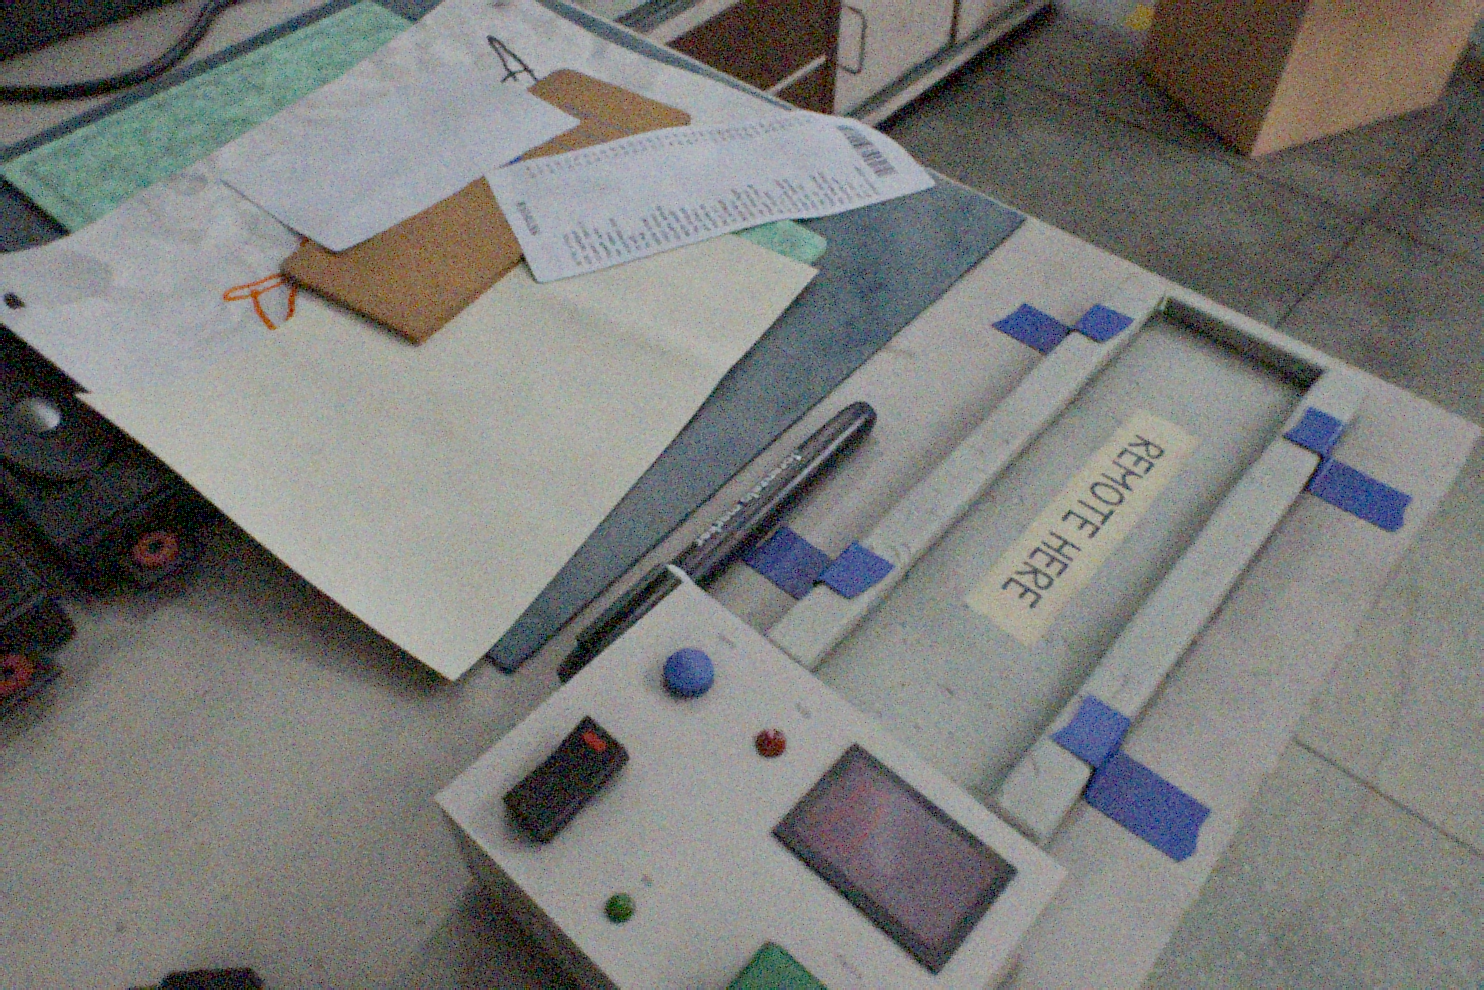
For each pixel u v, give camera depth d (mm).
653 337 403
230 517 362
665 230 444
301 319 411
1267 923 1075
